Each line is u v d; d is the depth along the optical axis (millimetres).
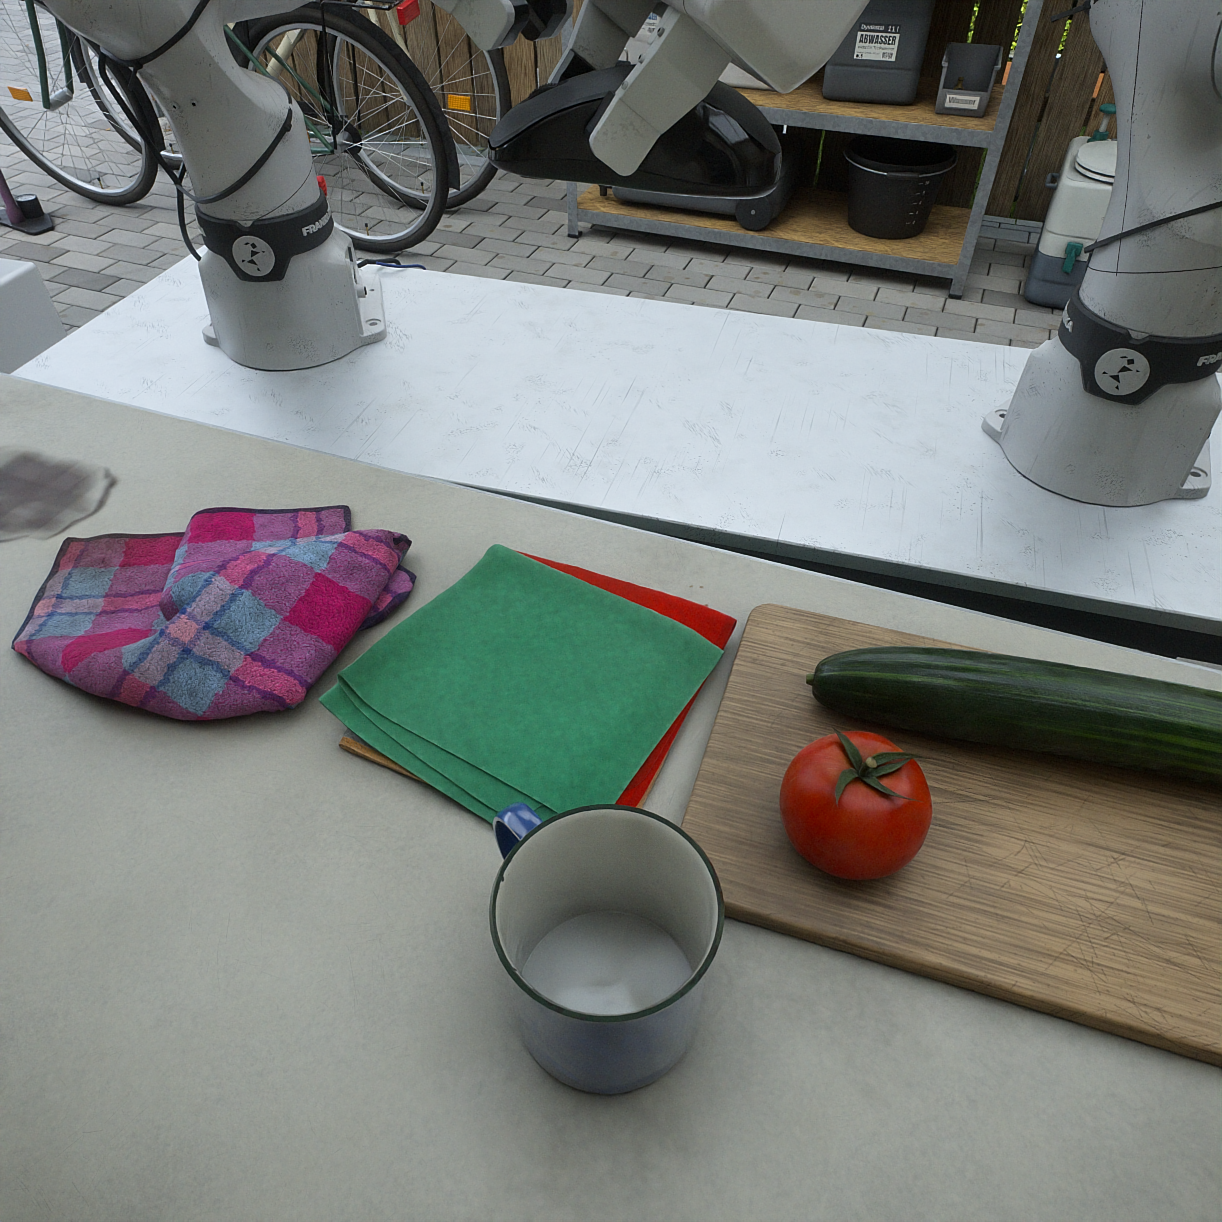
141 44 710
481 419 853
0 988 396
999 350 945
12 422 713
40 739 492
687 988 312
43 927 416
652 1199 339
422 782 472
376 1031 382
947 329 2635
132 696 489
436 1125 357
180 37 712
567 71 354
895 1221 335
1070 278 2645
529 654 512
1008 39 2733
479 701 488
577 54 359
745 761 466
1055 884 417
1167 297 656
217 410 864
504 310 1010
